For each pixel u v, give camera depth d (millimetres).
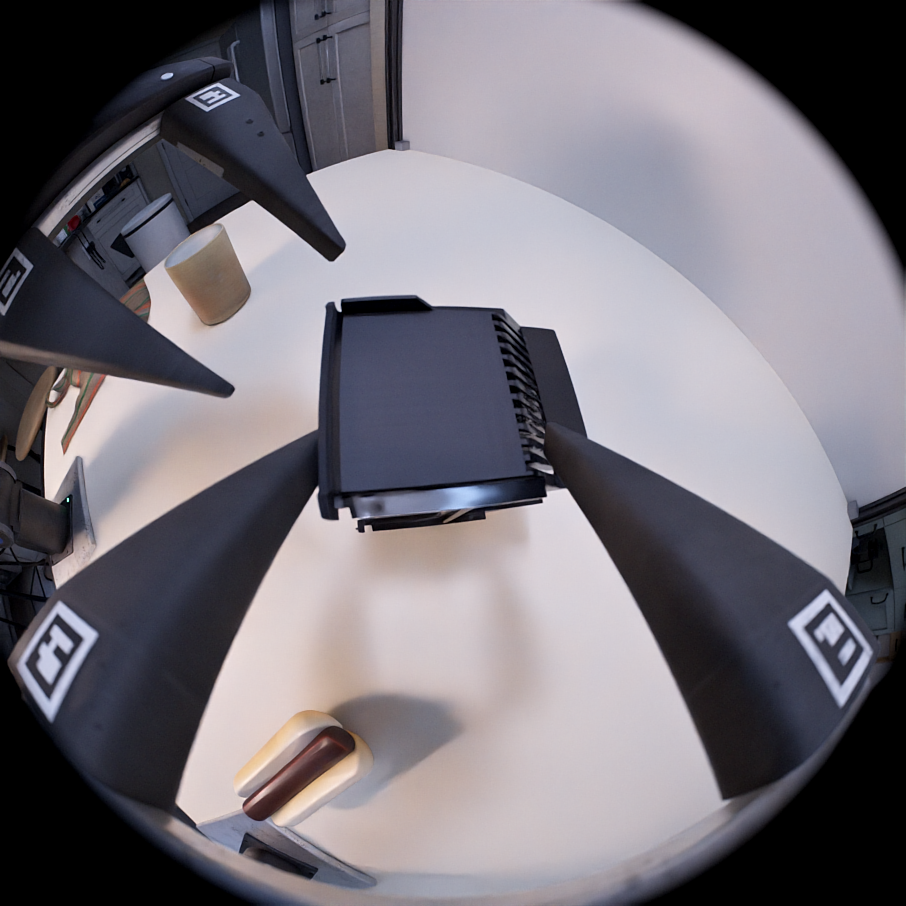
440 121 413
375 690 170
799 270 176
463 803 132
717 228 258
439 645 185
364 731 156
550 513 222
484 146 425
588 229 387
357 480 91
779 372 312
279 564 198
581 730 159
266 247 337
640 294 329
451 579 202
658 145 219
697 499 54
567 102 244
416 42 212
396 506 96
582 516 222
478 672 179
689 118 140
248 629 177
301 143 1016
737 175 160
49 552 132
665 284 351
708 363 296
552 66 186
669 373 281
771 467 249
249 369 256
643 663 178
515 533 215
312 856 77
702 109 110
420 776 143
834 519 225
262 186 69
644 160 260
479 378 108
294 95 681
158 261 893
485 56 213
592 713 164
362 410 97
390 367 103
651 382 273
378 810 124
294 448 84
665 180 264
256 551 54
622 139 252
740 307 317
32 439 270
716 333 324
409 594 197
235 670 162
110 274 665
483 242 340
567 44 128
